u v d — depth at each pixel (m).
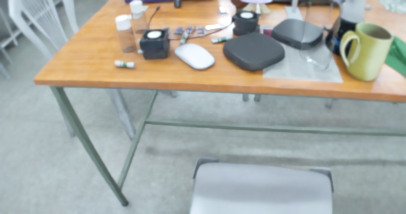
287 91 0.525
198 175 0.752
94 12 2.905
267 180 0.725
